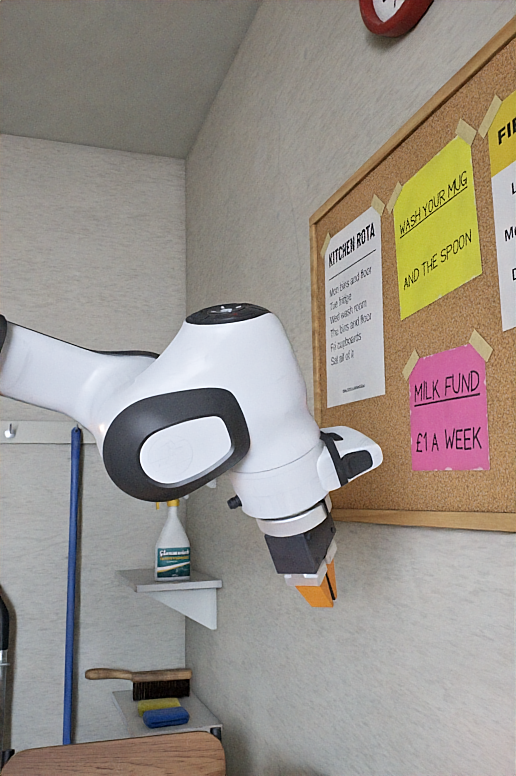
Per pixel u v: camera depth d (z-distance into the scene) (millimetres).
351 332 1177
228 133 2008
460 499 876
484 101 861
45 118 2268
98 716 2177
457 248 899
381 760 1069
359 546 1157
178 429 542
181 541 1928
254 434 580
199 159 2337
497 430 813
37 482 2224
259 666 1602
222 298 2012
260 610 1608
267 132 1680
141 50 1936
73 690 2166
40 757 1312
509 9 846
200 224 2296
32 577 2178
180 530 1938
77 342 2329
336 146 1301
